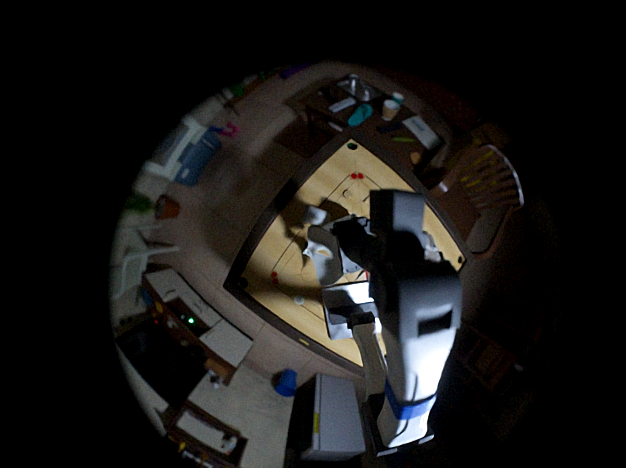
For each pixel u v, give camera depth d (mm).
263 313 522
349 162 414
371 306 537
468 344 1617
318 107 474
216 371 783
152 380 349
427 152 592
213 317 1052
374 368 271
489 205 588
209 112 439
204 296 1148
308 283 524
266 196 976
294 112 735
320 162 393
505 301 1504
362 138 369
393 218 122
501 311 1548
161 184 592
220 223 987
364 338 348
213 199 912
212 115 496
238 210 979
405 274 102
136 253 482
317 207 455
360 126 538
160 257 959
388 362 147
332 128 732
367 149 396
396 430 116
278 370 1439
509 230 1180
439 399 2000
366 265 195
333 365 1456
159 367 452
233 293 492
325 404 1092
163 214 676
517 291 1498
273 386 1315
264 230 444
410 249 138
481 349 1032
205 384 785
